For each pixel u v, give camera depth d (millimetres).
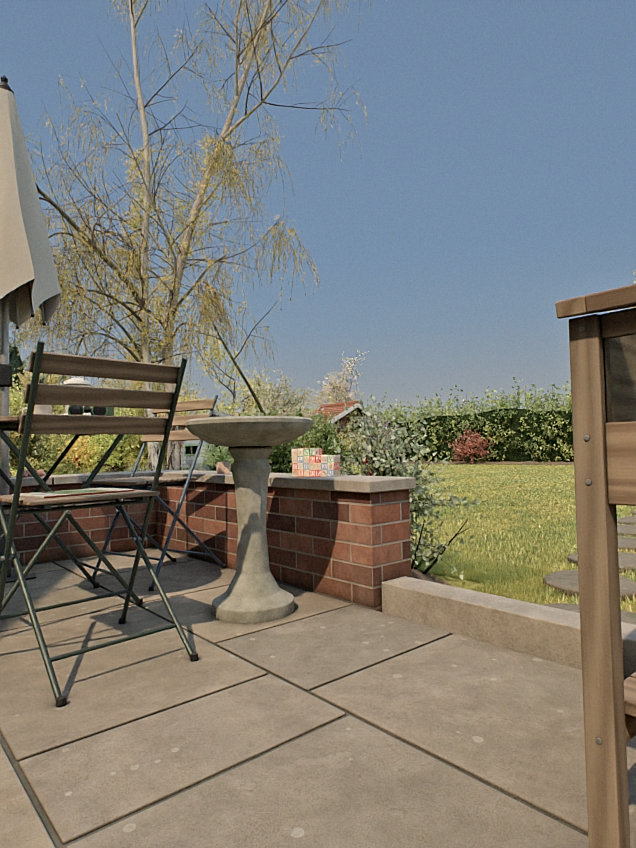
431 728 1129
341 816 866
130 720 1195
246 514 1958
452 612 1766
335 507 2136
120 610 2027
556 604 2195
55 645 1670
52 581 2520
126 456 15475
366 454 2632
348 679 1378
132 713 1222
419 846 797
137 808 898
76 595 2260
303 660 1508
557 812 863
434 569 2908
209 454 15062
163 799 926
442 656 1515
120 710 1238
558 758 1012
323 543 2188
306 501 2272
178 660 1528
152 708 1244
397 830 832
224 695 1303
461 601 1742
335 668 1448
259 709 1229
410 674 1400
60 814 885
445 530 4318
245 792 932
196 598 2173
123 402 1549
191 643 1661
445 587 1907
